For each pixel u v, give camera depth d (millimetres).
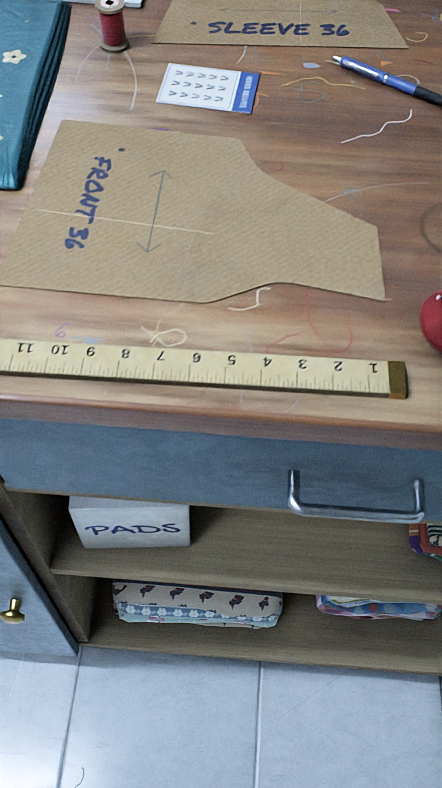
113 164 639
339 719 1201
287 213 611
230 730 1189
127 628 1186
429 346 542
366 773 1159
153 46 734
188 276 573
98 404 511
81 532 845
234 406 512
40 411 523
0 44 714
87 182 627
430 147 661
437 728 1196
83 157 644
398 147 660
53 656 1245
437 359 536
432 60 731
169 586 1111
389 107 690
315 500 639
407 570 884
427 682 1234
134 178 631
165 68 716
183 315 554
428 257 590
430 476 584
